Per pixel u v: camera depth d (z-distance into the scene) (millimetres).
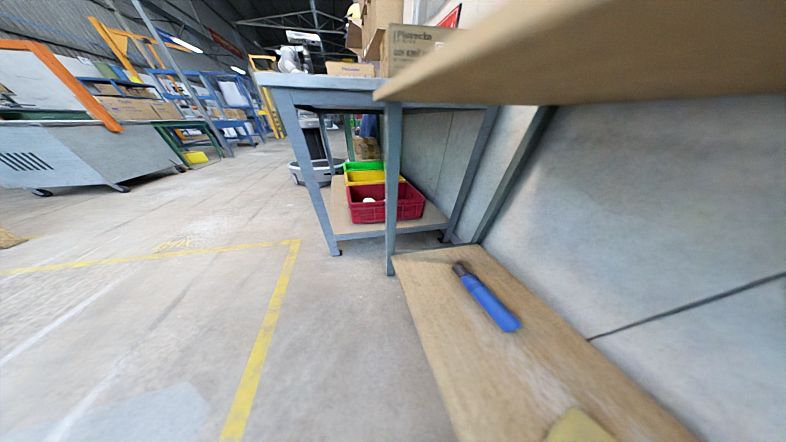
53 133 1284
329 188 1823
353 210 836
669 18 63
